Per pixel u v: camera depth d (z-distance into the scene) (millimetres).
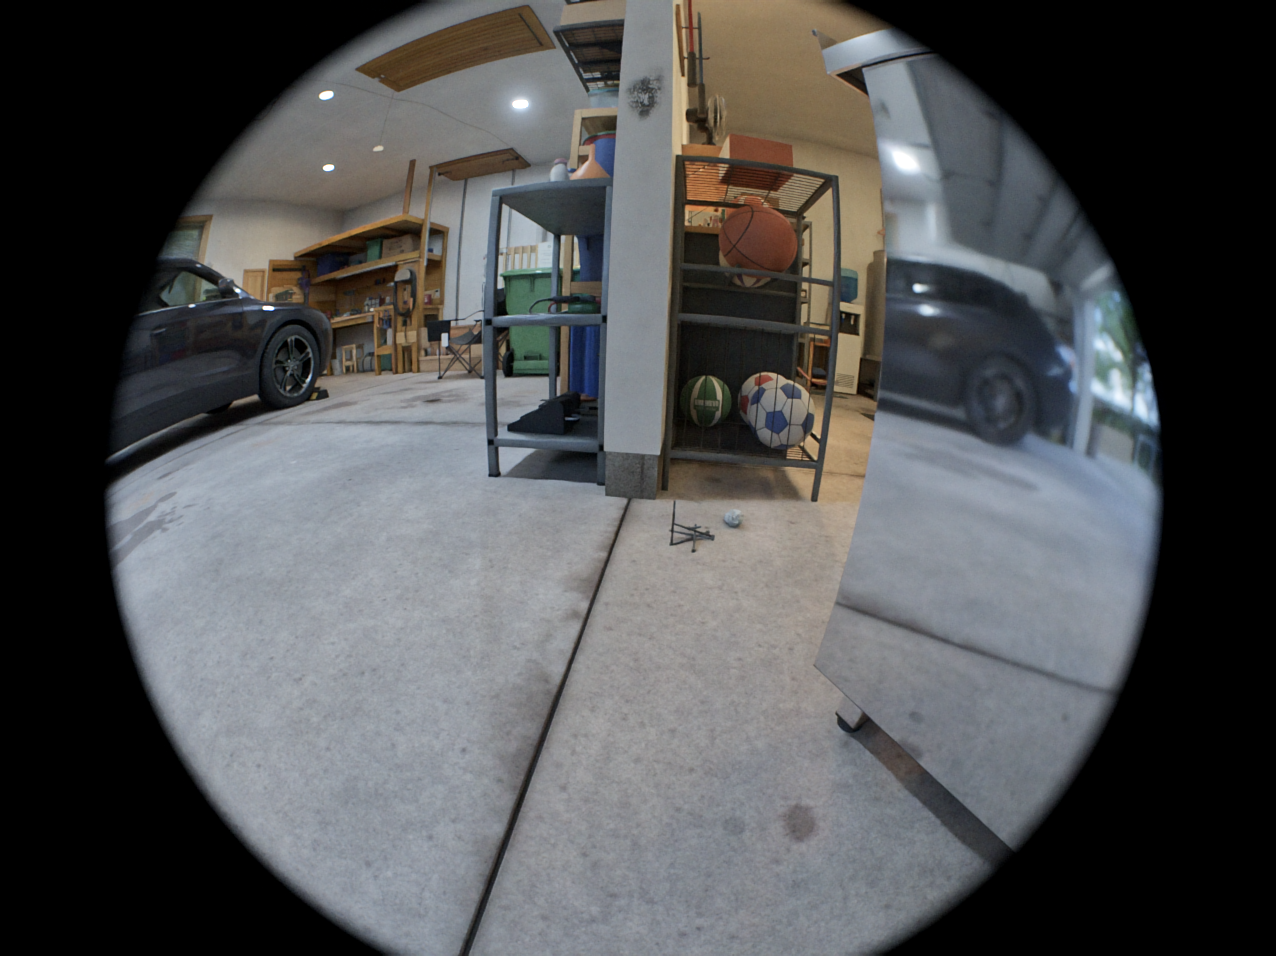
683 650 649
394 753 403
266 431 2049
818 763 425
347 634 596
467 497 1196
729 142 976
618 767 437
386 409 2539
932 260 272
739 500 1253
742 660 625
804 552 959
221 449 1672
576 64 1409
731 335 1622
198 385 1787
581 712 520
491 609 722
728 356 1613
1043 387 200
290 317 2616
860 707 398
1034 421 213
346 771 353
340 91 1752
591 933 225
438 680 543
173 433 2276
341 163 3368
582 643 657
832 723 486
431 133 3350
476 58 1986
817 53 1736
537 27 1668
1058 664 181
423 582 777
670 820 366
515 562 880
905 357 327
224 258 3091
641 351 1102
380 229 4519
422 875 254
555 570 861
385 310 4571
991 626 254
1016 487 235
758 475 1478
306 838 234
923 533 330
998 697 234
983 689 252
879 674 376
